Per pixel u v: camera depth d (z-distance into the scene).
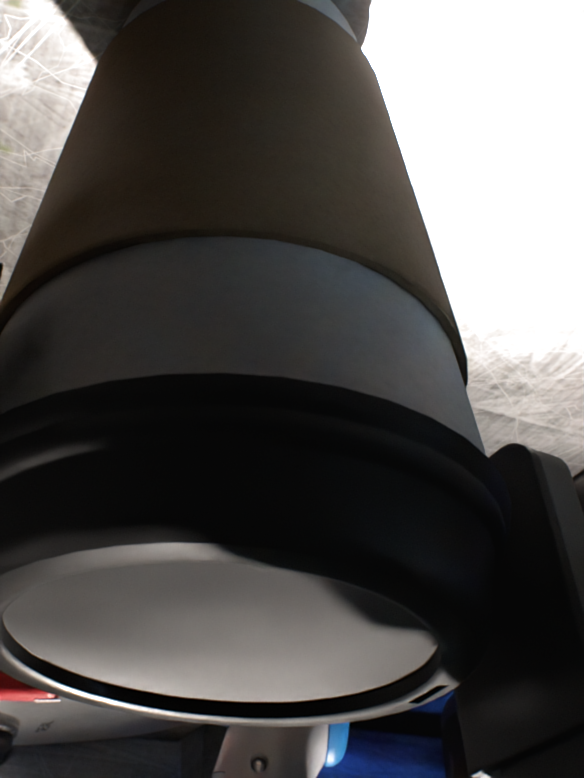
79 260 0.092
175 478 0.073
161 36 0.120
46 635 0.097
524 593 0.104
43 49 0.153
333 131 0.107
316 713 0.112
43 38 0.152
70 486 0.075
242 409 0.075
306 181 0.097
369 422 0.078
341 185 0.100
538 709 0.097
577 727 0.092
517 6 0.148
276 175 0.096
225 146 0.099
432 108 0.165
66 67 0.156
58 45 0.153
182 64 0.112
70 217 0.098
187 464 0.074
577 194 0.183
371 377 0.082
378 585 0.078
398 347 0.088
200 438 0.074
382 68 0.157
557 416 0.252
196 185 0.094
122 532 0.073
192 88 0.108
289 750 0.247
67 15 0.148
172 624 0.093
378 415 0.078
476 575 0.085
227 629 0.094
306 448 0.076
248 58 0.113
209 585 0.084
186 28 0.119
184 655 0.101
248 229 0.089
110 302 0.086
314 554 0.074
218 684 0.109
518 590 0.105
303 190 0.096
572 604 0.097
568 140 0.171
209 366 0.078
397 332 0.090
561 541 0.103
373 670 0.102
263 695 0.111
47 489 0.076
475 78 0.159
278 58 0.114
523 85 0.161
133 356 0.079
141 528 0.073
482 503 0.086
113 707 0.112
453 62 0.157
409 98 0.163
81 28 0.150
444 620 0.083
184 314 0.082
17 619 0.093
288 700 0.112
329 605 0.087
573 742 0.093
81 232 0.094
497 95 0.162
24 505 0.077
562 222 0.189
